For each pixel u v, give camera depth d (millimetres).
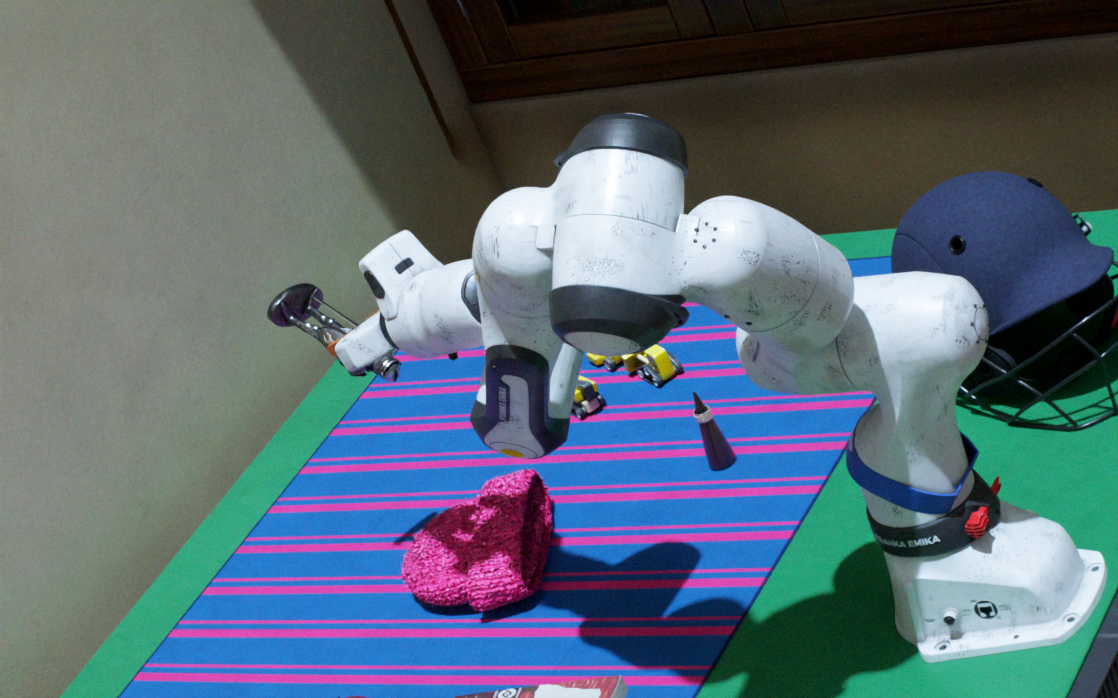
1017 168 4003
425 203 4299
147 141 3819
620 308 2610
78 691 3551
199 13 3913
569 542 3422
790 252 2662
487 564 3331
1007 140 3983
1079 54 3847
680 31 4143
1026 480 3178
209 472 3889
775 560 3231
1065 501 3116
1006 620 2943
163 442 3819
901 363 2813
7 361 3593
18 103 3628
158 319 3822
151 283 3814
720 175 4250
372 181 4201
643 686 3123
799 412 3474
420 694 3269
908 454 2883
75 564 3673
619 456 3544
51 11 3682
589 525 3437
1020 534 2942
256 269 3986
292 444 3884
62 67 3694
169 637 3578
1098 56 3835
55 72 3684
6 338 3594
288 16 4064
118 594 3735
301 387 4052
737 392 3566
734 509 3349
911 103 4021
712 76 4164
